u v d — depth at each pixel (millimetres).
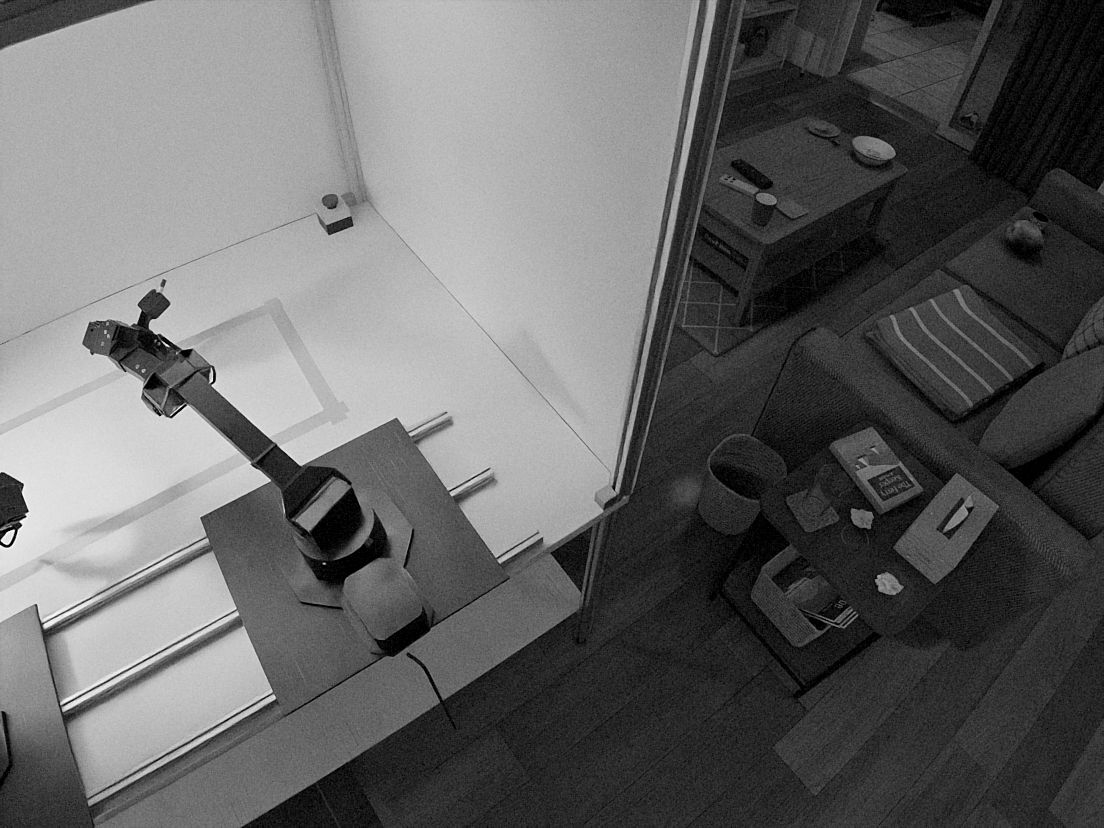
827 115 3759
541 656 1708
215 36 1184
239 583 959
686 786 1507
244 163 1405
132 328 1035
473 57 886
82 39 1035
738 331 2508
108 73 1104
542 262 1000
